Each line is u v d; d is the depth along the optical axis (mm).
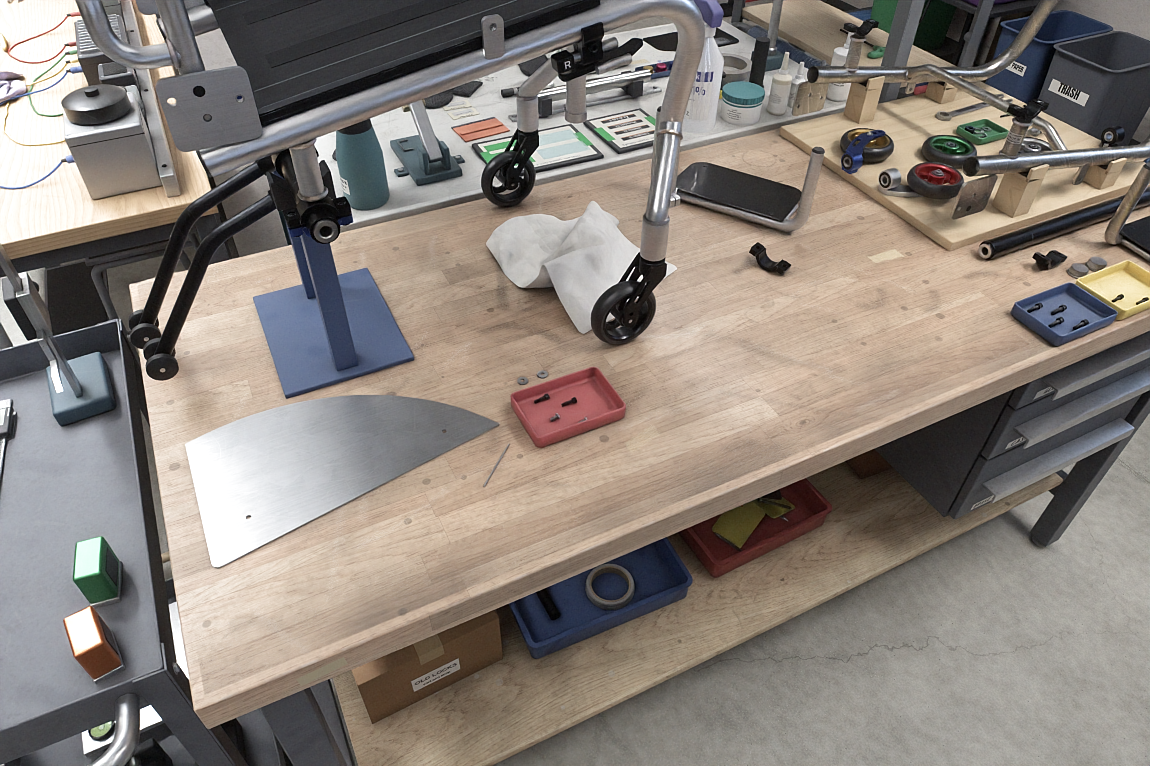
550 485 967
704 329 1185
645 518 933
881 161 1532
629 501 950
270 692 797
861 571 1667
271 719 901
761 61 1761
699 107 1604
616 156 1570
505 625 1569
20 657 908
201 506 934
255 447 1002
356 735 1409
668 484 970
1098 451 1752
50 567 996
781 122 1691
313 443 1008
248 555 889
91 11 642
